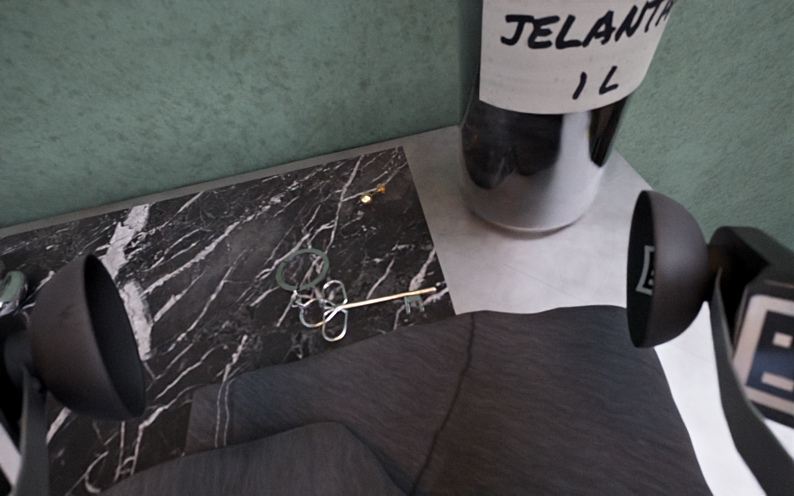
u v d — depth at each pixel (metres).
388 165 0.247
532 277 0.180
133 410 0.085
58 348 0.067
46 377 0.068
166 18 0.191
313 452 0.118
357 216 0.220
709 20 0.252
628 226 0.192
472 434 0.129
